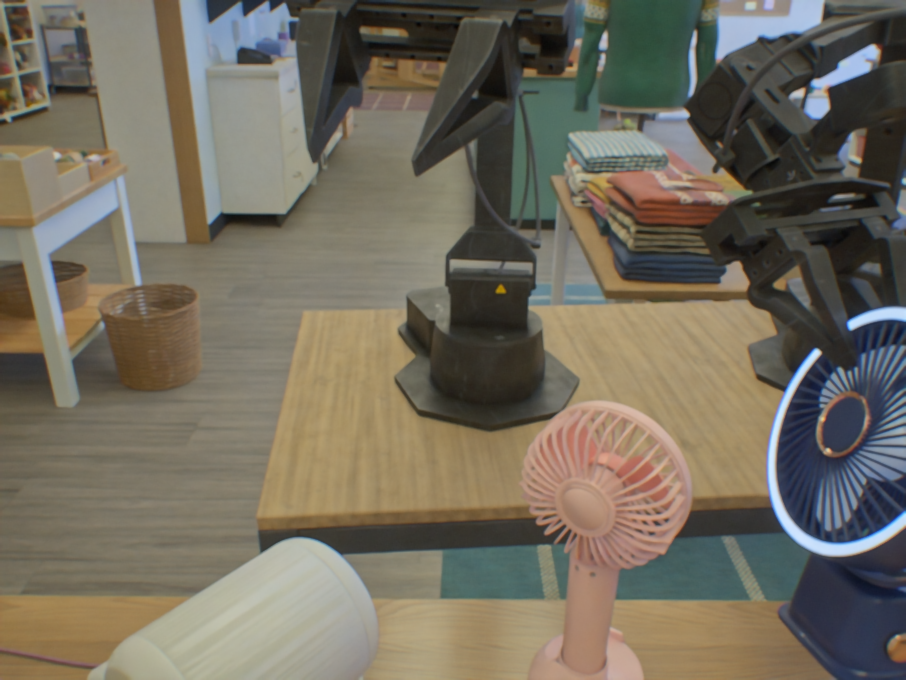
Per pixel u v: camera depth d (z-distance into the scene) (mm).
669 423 849
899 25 674
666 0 2731
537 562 1992
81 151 2976
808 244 480
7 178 2341
